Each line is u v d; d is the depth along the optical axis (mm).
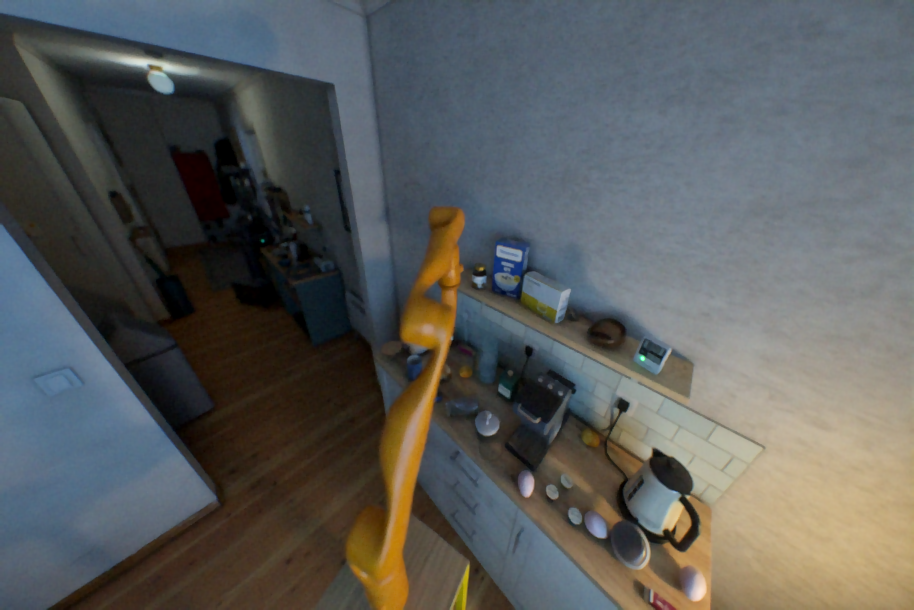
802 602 795
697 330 773
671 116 670
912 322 514
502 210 1128
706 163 652
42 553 1081
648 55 664
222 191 5484
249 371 2523
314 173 2502
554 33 791
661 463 776
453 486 1185
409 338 483
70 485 1083
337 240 2629
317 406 2227
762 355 689
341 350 2859
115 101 4133
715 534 920
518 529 956
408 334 477
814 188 549
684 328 795
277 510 1575
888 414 570
